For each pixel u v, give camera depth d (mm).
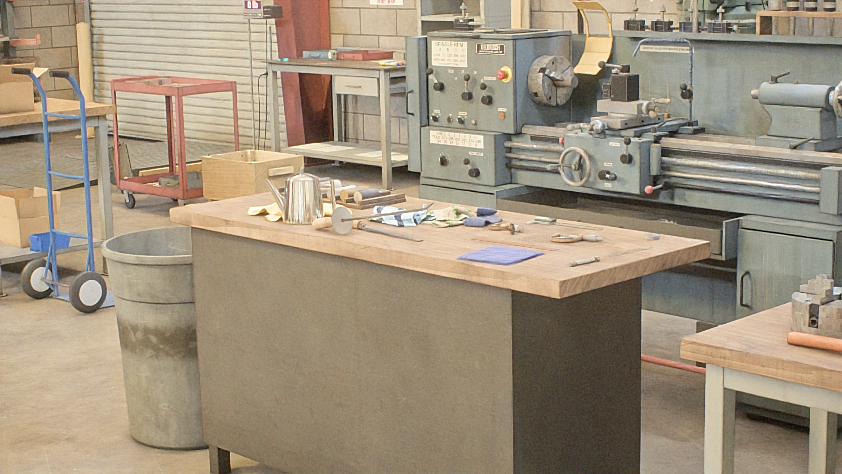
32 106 7517
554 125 6031
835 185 4849
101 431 5273
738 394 5213
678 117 5733
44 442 5166
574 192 6142
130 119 13605
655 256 3775
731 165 5167
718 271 5722
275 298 4404
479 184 5988
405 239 4062
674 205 5808
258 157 9405
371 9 11258
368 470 4215
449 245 3966
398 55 10862
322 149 11147
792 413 5062
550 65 5852
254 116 12270
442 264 3796
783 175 5021
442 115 6136
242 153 9400
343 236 4126
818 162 4961
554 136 5783
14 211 7613
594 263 3700
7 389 5811
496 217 4328
